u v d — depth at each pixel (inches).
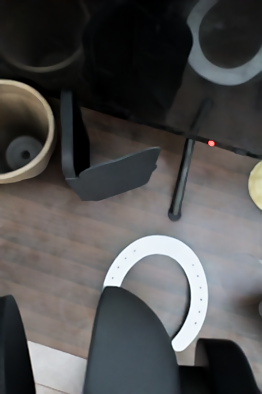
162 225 16.65
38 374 35.77
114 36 9.26
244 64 8.73
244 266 16.37
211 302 16.10
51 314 15.96
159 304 16.06
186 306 16.06
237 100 10.53
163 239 16.20
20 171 12.99
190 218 16.72
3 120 15.63
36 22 9.75
